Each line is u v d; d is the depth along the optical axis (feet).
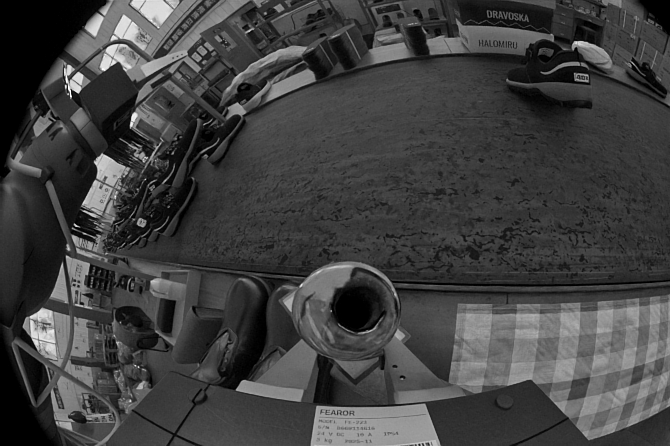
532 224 0.910
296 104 2.042
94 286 12.702
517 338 0.793
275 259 1.364
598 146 0.827
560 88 0.619
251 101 2.430
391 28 4.250
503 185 1.015
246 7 7.764
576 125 0.918
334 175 1.411
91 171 0.220
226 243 1.626
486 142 1.119
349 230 1.236
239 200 1.745
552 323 0.749
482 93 1.249
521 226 0.928
